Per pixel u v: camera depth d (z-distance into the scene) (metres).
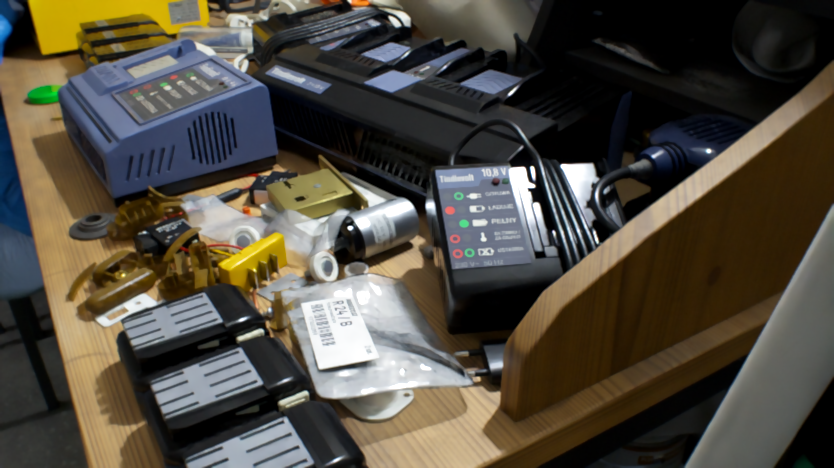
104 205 0.656
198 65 0.735
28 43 1.160
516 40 0.739
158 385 0.386
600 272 0.396
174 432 0.363
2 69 1.035
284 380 0.389
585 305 0.398
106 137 0.630
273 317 0.506
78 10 1.058
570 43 0.767
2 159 1.056
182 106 0.645
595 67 0.733
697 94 0.644
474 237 0.467
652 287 0.427
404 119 0.625
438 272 0.490
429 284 0.540
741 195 0.435
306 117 0.702
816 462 0.564
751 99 0.633
